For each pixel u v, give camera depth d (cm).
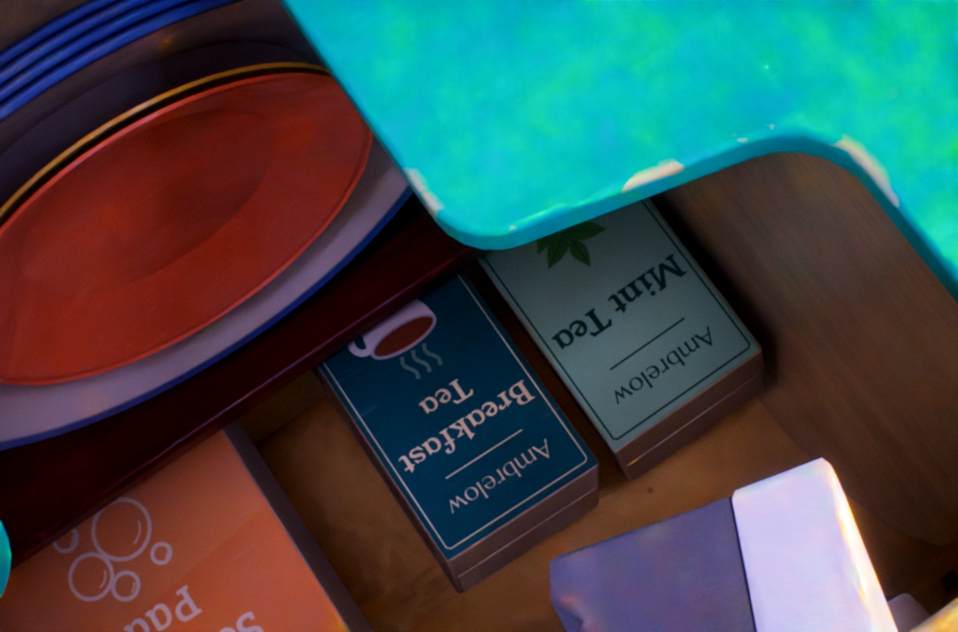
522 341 83.9
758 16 39.3
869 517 80.0
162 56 50.0
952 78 38.3
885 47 38.7
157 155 52.7
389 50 40.3
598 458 82.6
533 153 39.1
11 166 50.3
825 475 8.8
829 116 38.5
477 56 39.9
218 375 66.9
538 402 67.6
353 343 68.8
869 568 9.1
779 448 81.3
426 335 68.7
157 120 49.5
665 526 9.0
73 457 66.8
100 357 59.0
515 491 66.6
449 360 68.3
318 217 59.6
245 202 58.4
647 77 39.3
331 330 66.8
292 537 67.4
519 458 67.0
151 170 53.3
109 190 52.8
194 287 59.9
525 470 66.8
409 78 40.0
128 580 67.8
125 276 57.8
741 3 39.5
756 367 68.4
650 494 81.9
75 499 66.4
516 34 40.0
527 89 39.6
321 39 40.5
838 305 56.7
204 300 60.4
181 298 59.9
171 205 55.7
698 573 8.6
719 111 38.8
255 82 50.0
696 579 8.6
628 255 68.4
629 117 39.1
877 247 48.7
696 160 38.7
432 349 68.5
